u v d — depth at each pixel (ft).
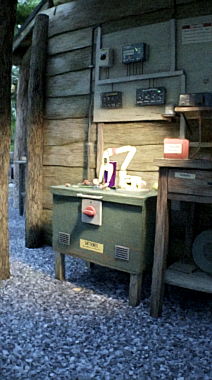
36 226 8.564
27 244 8.572
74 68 7.863
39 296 5.592
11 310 4.964
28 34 11.531
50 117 8.446
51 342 4.139
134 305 5.332
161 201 4.765
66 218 6.145
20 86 14.461
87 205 5.757
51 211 8.642
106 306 5.422
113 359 3.752
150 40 6.376
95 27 7.246
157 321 4.795
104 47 7.102
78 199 5.932
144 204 5.179
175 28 5.996
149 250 5.482
